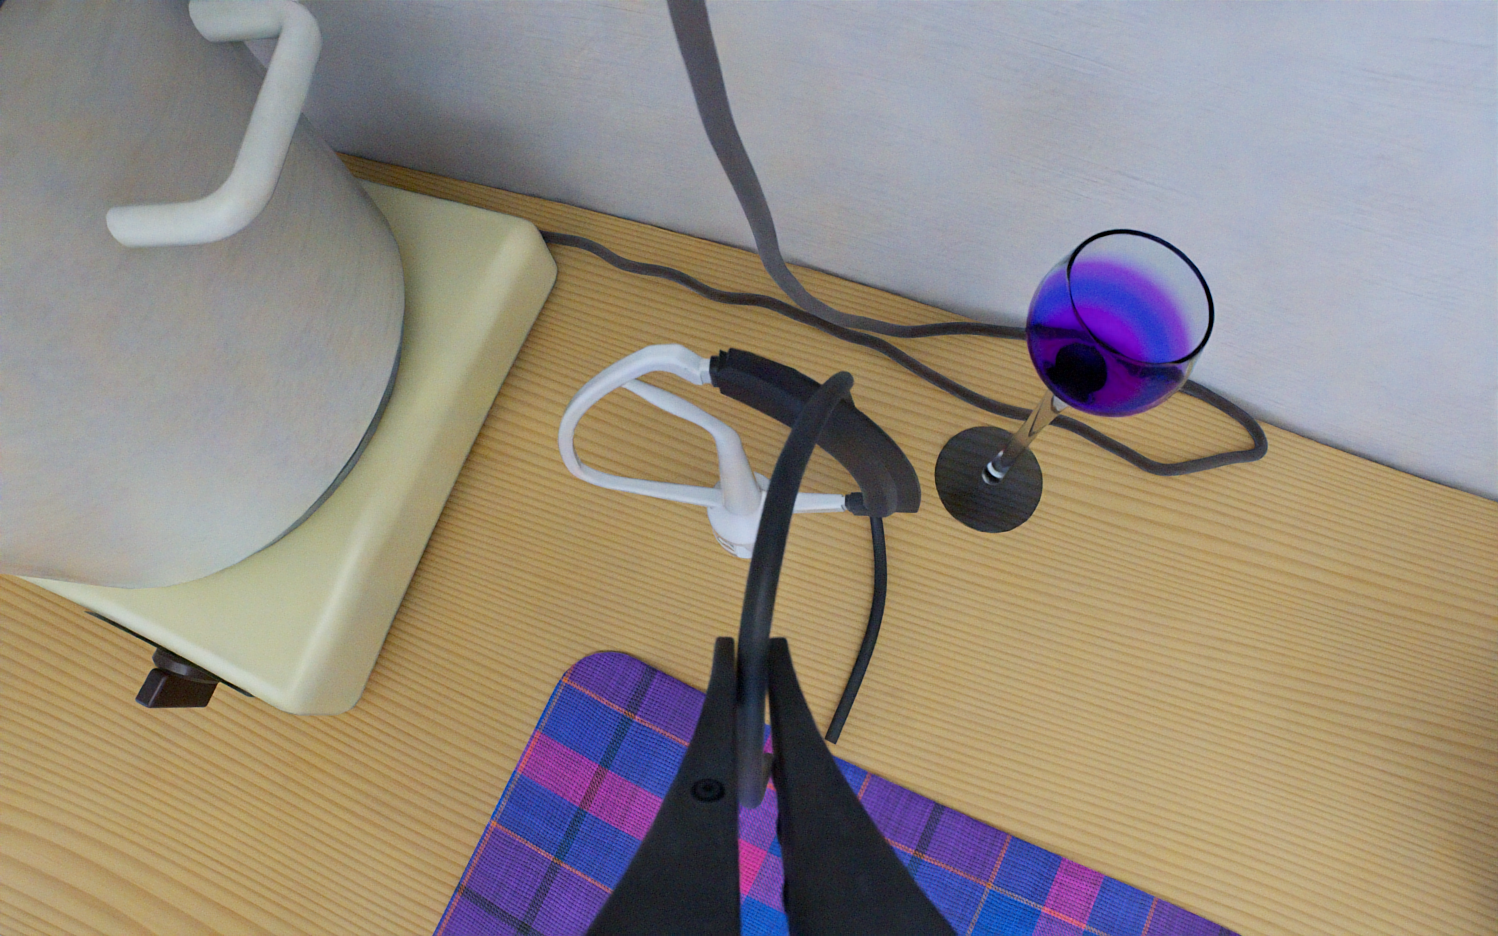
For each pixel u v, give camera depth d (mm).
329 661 266
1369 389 293
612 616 321
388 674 316
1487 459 305
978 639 313
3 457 158
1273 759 290
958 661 310
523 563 330
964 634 314
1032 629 313
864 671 306
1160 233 263
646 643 317
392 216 320
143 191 155
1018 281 328
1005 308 352
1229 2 175
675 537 331
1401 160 196
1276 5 171
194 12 165
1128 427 340
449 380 296
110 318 157
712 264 375
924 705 305
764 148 305
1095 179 252
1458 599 307
